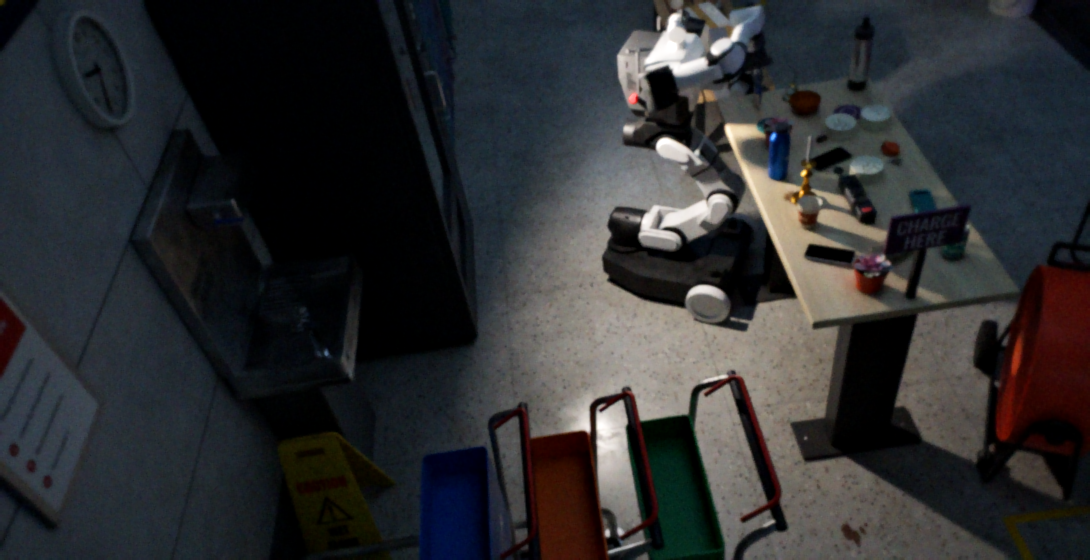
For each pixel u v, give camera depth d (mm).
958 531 3066
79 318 2095
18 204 1939
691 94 3299
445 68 5177
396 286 3661
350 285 3078
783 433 3442
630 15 6082
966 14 5510
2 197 1891
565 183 4799
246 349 3010
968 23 5432
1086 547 2975
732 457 3391
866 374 3055
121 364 2247
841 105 3363
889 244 2442
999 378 3506
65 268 2072
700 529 2330
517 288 4237
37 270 1966
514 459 3512
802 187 2948
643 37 3375
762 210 2994
